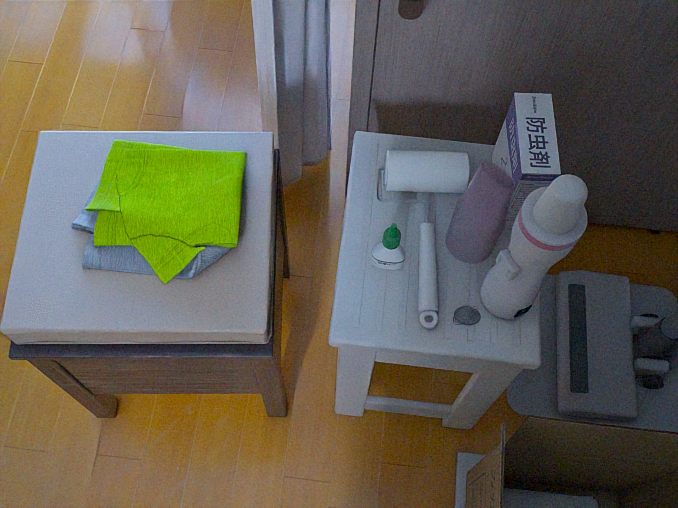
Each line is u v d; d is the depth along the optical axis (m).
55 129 1.440
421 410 1.128
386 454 1.186
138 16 1.566
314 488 1.161
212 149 0.933
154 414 1.206
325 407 1.216
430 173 0.903
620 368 1.205
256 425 1.202
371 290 0.886
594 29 0.923
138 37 1.542
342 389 1.066
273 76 1.046
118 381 1.016
